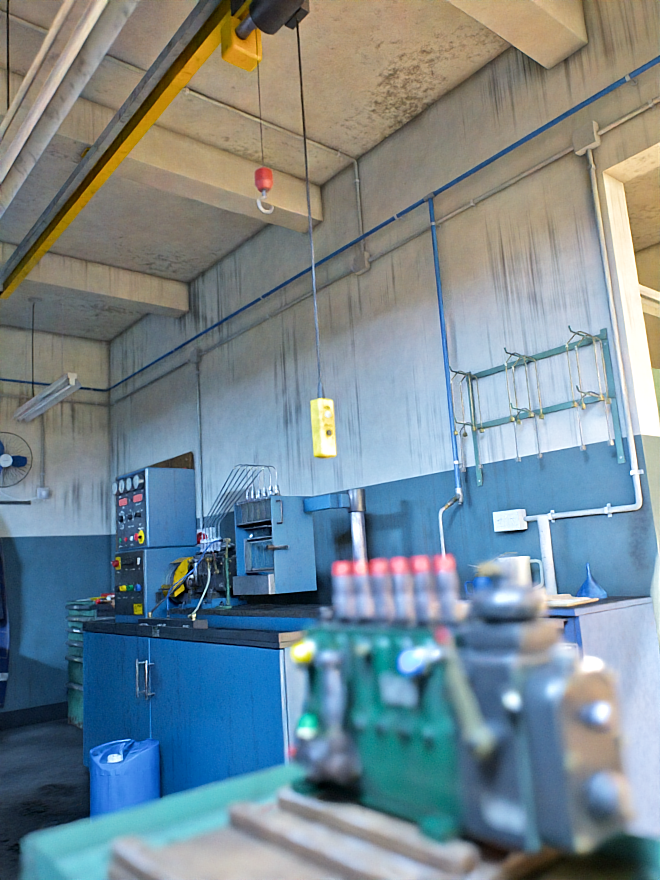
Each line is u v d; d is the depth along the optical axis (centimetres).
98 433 612.6
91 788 280.4
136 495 385.0
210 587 347.4
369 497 348.3
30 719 537.5
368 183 364.2
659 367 495.7
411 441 328.0
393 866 61.1
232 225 435.7
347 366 368.1
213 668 272.3
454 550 303.5
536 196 281.8
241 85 310.3
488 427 293.3
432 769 69.7
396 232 345.1
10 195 228.9
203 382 490.4
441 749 69.0
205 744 273.4
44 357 594.6
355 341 364.3
